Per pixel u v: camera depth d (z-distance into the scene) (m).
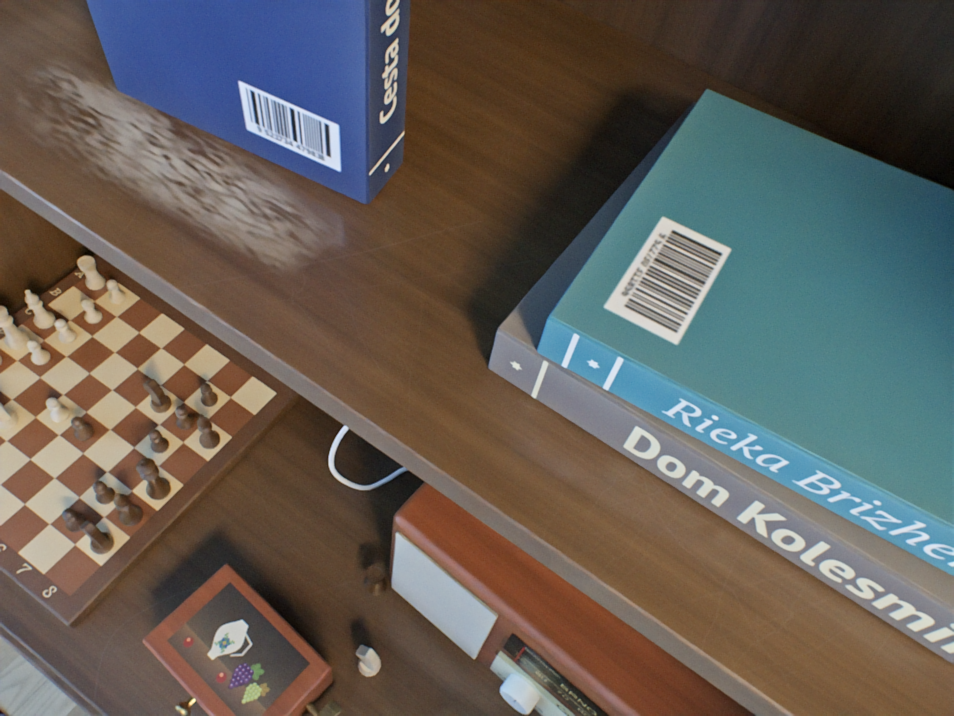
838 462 0.264
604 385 0.297
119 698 0.711
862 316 0.298
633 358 0.280
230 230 0.363
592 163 0.406
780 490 0.284
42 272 0.921
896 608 0.283
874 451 0.268
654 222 0.315
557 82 0.437
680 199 0.323
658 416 0.293
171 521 0.782
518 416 0.325
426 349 0.338
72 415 0.832
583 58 0.450
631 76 0.445
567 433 0.322
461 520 0.629
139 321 0.899
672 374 0.277
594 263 0.301
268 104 0.356
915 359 0.289
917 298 0.305
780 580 0.298
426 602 0.710
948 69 0.383
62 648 0.729
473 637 0.683
